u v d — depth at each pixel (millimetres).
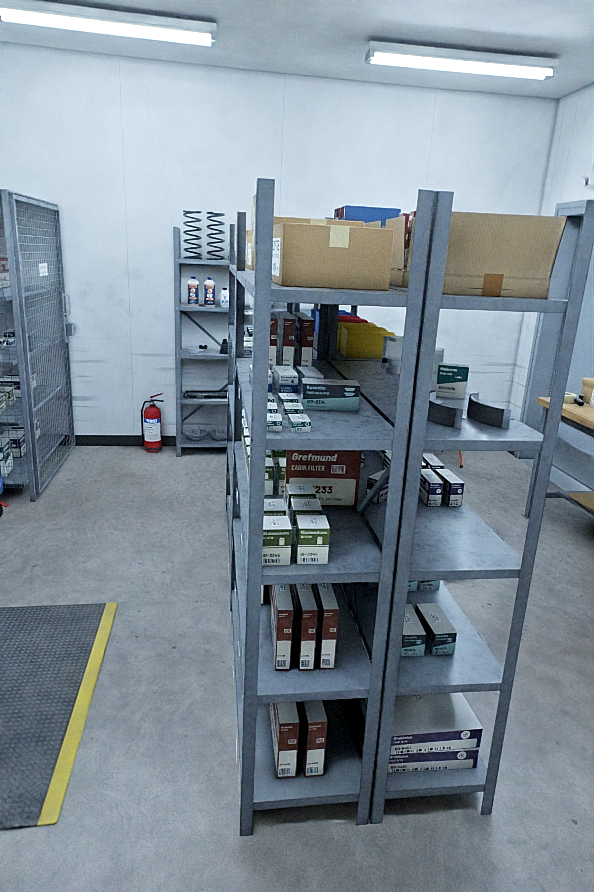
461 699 2077
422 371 1491
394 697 1779
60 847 1796
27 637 2698
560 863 1831
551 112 5030
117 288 4954
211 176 4805
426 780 1934
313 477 2022
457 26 3581
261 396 1452
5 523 3782
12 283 3689
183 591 3130
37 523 3802
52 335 4992
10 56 4396
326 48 4057
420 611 2022
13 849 1786
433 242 1403
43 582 3151
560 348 1525
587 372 4913
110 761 2091
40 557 3397
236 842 1832
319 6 3394
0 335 4857
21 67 4424
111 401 5219
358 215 2686
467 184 5103
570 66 4201
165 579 3235
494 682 1821
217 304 5103
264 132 4767
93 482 4498
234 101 4674
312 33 3802
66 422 4933
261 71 4641
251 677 1688
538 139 5079
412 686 1783
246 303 5134
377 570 1658
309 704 1929
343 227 1488
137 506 4122
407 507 1599
